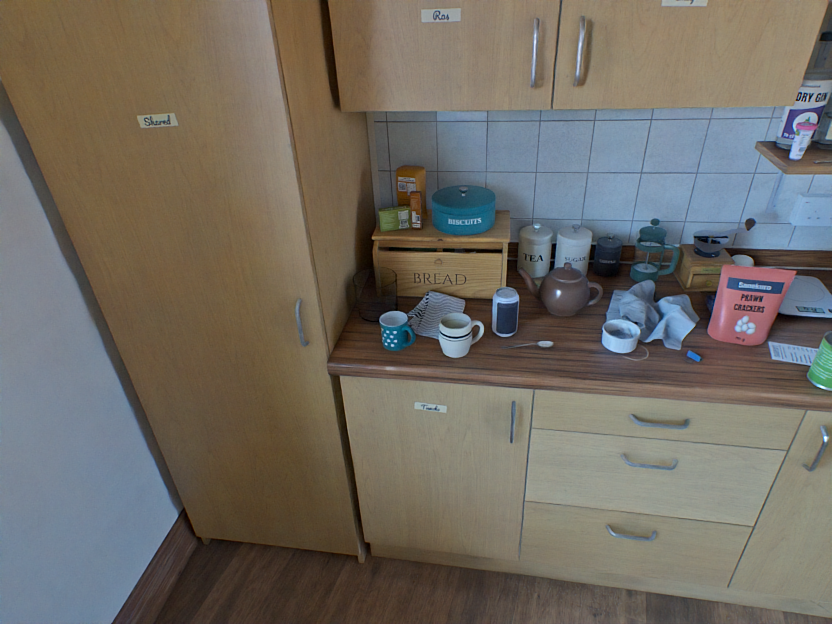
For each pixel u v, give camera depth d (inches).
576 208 67.03
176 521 74.68
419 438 59.48
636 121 60.69
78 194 49.57
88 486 58.72
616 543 63.50
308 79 46.57
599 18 45.31
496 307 55.41
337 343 57.49
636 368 52.00
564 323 58.75
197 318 55.27
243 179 46.12
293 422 61.31
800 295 59.90
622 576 69.66
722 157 61.31
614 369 52.01
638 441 54.69
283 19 41.18
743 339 53.91
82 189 49.22
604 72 47.36
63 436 55.02
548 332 57.50
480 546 67.97
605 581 70.78
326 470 64.88
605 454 56.35
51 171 48.73
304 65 45.57
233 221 48.48
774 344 54.20
